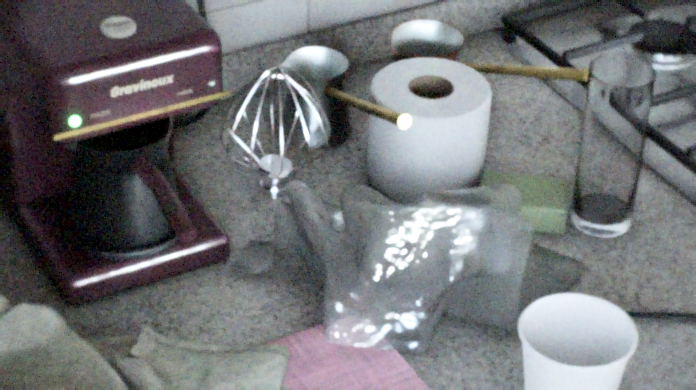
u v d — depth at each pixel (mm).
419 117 1495
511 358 1379
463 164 1531
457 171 1532
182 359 1360
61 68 1298
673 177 1595
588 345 1326
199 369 1348
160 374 1343
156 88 1340
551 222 1511
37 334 1331
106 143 1459
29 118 1429
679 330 1415
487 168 1604
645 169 1611
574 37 1807
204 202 1544
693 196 1570
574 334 1325
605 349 1317
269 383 1319
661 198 1573
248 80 1689
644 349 1394
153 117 1355
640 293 1455
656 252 1504
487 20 1809
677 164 1613
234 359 1347
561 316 1317
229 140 1501
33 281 1442
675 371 1372
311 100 1601
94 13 1367
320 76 1646
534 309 1300
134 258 1422
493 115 1682
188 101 1362
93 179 1398
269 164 1551
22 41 1338
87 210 1414
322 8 1697
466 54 1778
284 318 1412
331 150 1621
